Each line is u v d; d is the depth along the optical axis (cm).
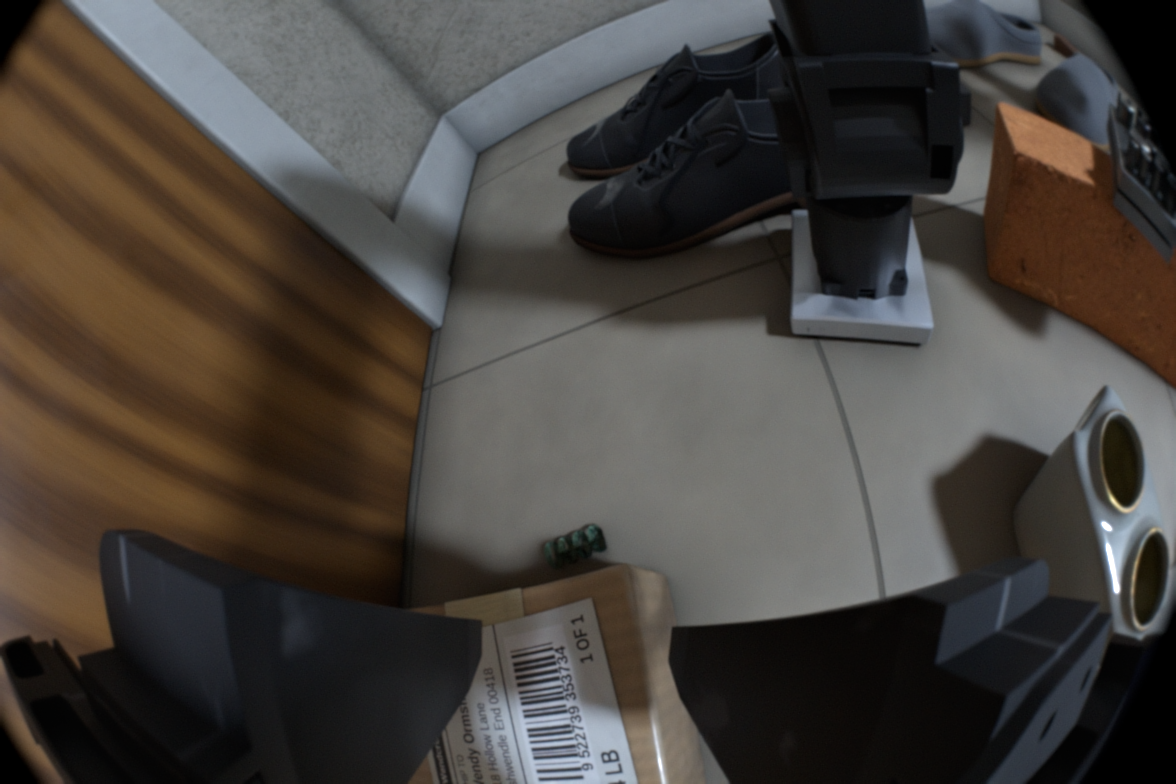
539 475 27.6
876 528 15.9
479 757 14.5
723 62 30.0
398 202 41.7
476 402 33.7
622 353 28.5
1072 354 10.6
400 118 44.8
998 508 12.0
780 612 16.8
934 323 17.6
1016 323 14.0
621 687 13.7
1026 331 13.4
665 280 29.4
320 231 29.4
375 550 27.5
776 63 25.0
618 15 41.3
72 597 7.3
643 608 15.8
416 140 47.2
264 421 22.3
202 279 19.3
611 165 37.1
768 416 21.5
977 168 17.9
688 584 19.9
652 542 21.9
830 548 16.8
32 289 7.3
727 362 24.2
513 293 37.5
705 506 21.3
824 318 19.8
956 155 8.1
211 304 19.9
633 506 23.4
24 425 6.8
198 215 19.0
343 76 35.6
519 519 26.8
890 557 14.9
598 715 13.4
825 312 19.8
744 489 20.6
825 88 8.8
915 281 17.3
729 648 6.2
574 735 13.4
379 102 41.3
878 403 18.2
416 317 38.8
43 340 8.3
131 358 14.2
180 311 17.6
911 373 17.6
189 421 17.3
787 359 22.2
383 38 41.3
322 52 32.5
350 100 36.5
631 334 28.8
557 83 49.9
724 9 37.8
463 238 47.6
